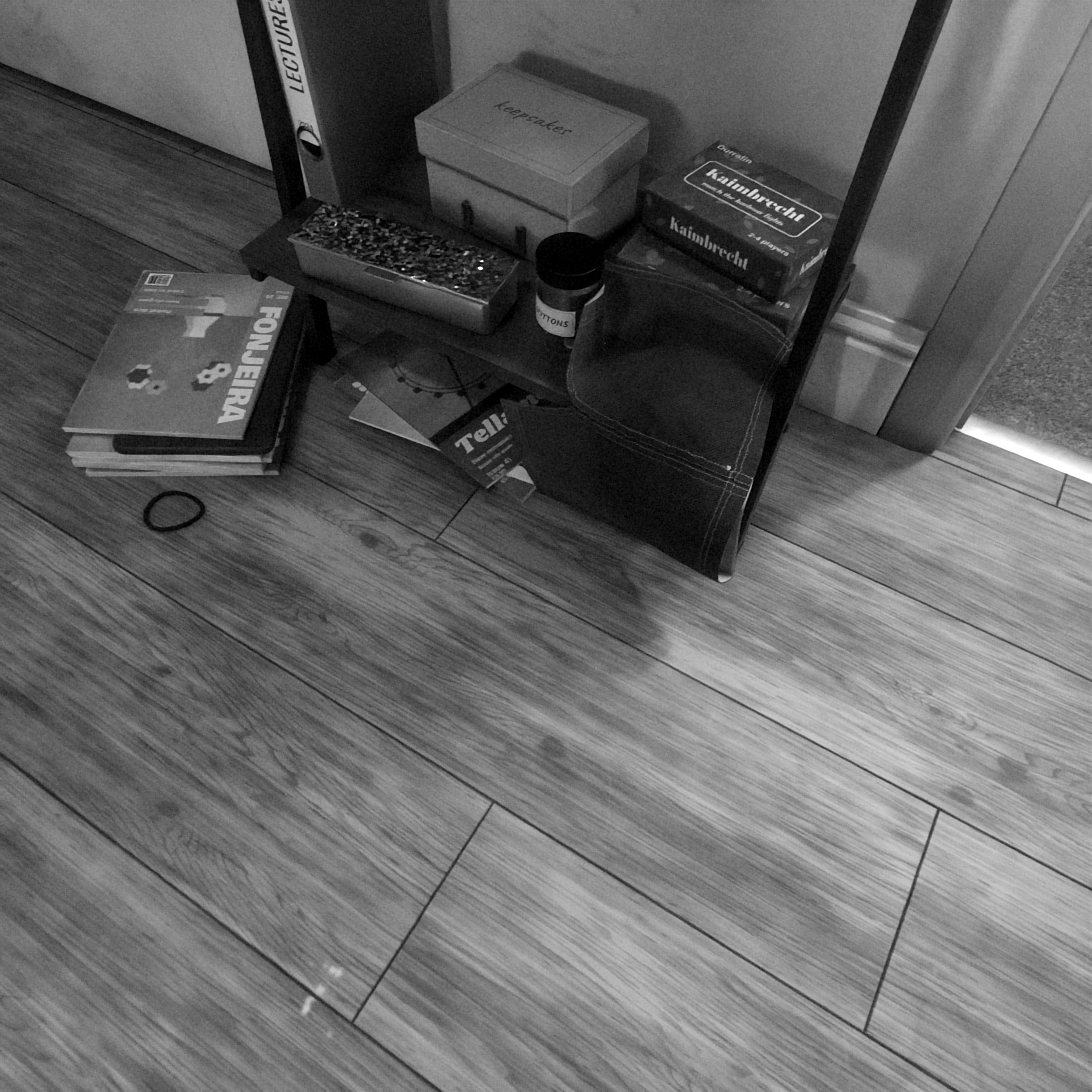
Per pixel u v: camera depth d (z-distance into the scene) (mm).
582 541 841
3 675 754
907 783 701
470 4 820
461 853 668
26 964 621
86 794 693
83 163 1219
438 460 900
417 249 722
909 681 754
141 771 704
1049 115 614
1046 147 631
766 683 753
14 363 982
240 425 863
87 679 752
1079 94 595
